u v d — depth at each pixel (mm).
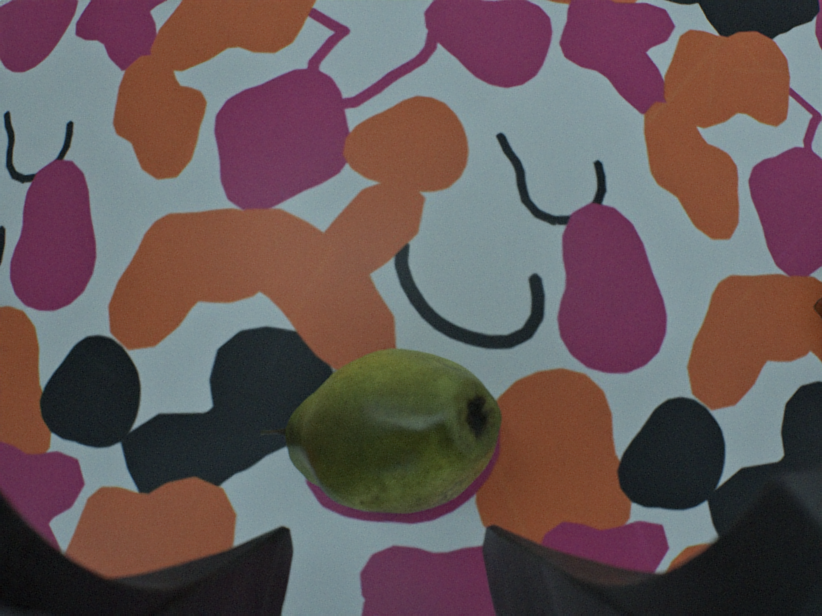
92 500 205
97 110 229
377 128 229
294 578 203
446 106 232
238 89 231
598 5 242
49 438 208
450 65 235
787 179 232
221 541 204
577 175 229
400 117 230
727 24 244
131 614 52
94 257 219
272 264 220
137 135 227
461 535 207
